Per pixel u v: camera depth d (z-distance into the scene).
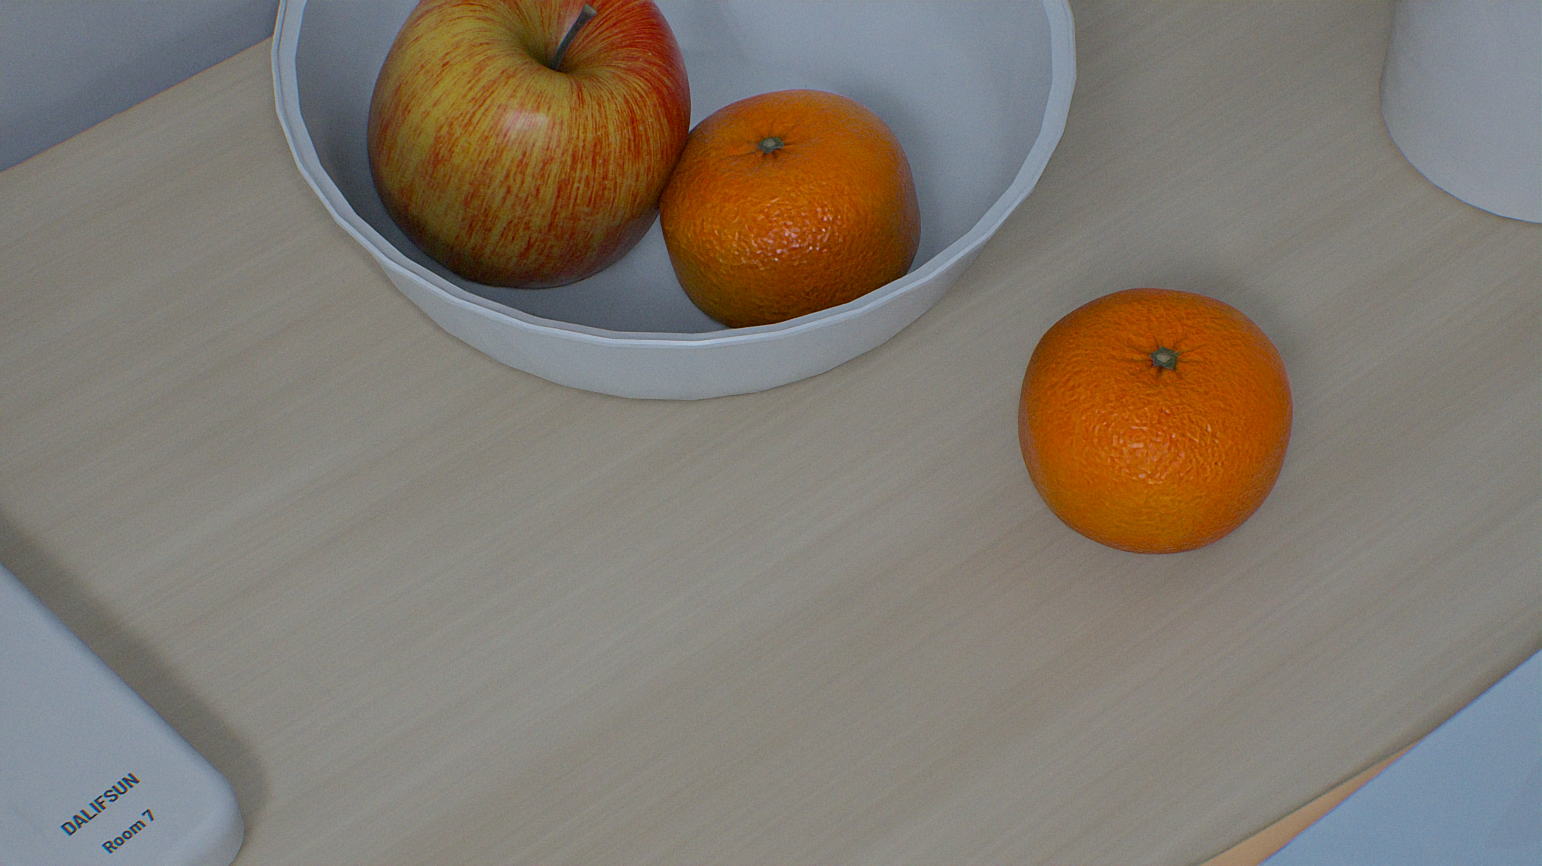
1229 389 0.687
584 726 0.687
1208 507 0.689
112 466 0.730
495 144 0.699
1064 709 0.691
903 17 0.791
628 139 0.707
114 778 0.655
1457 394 0.748
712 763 0.681
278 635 0.701
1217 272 0.771
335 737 0.684
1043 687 0.694
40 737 0.661
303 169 0.700
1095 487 0.688
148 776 0.655
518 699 0.691
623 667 0.696
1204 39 0.822
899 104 0.791
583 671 0.696
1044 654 0.700
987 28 0.768
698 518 0.722
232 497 0.724
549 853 0.667
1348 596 0.711
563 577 0.711
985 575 0.713
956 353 0.754
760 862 0.666
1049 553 0.717
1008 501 0.726
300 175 0.788
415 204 0.721
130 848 0.644
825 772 0.680
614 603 0.707
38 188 0.784
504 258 0.722
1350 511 0.726
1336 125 0.803
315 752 0.682
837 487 0.728
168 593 0.707
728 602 0.708
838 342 0.697
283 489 0.726
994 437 0.738
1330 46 0.821
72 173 0.787
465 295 0.681
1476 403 0.746
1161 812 0.675
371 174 0.756
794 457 0.734
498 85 0.698
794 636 0.702
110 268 0.768
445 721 0.687
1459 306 0.765
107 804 0.651
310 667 0.695
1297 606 0.709
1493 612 0.709
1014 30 0.756
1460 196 0.784
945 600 0.709
